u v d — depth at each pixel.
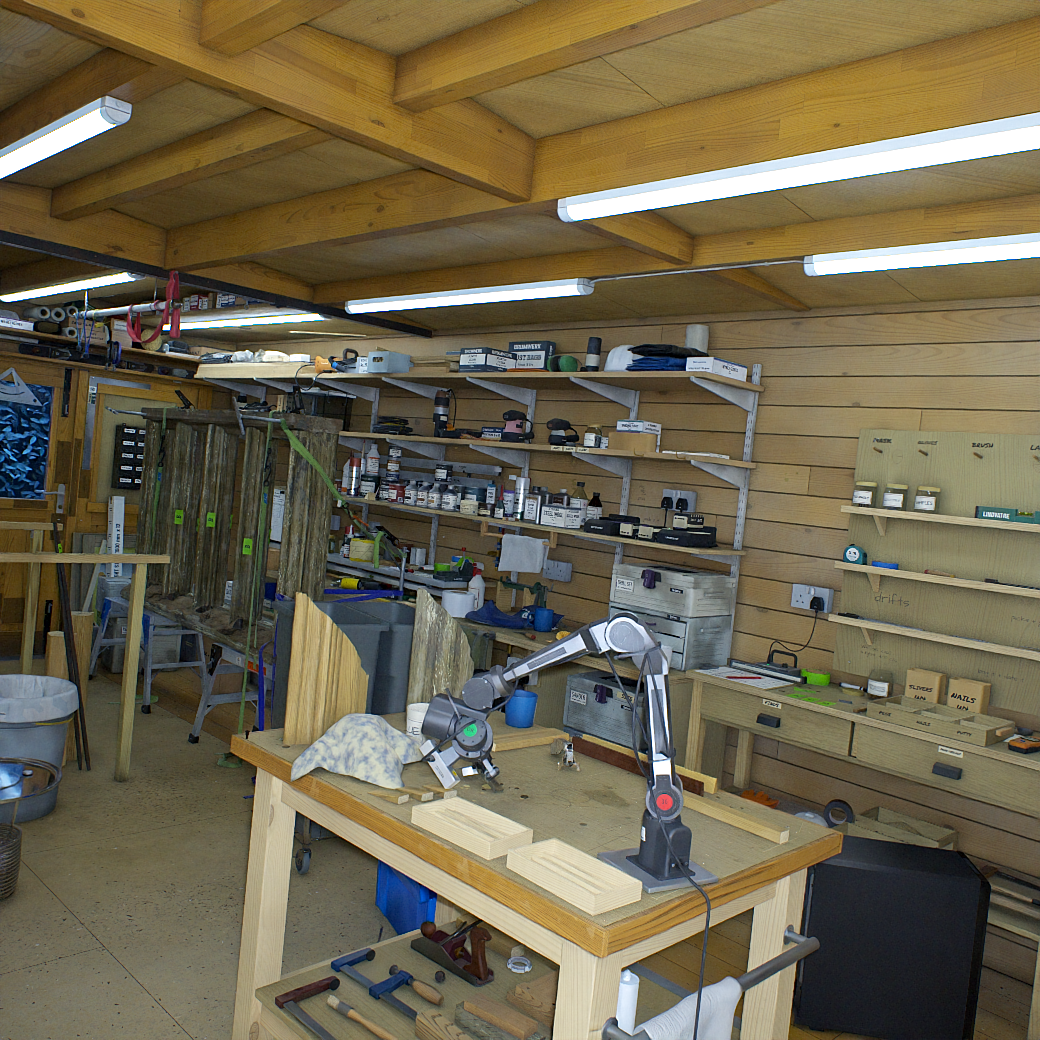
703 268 3.141
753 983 1.690
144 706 5.074
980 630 3.147
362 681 2.257
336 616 3.758
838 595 3.565
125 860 3.291
